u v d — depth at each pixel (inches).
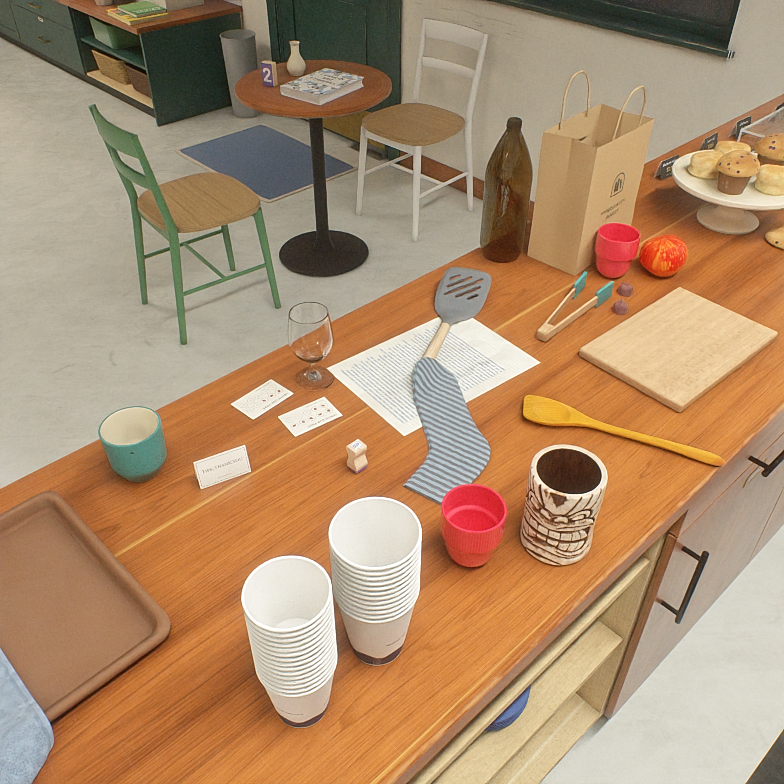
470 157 139.58
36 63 217.86
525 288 58.57
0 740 30.78
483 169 147.16
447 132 130.50
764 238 64.41
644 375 49.25
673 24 111.83
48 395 105.47
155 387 106.71
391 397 48.74
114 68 190.28
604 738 68.62
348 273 129.78
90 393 105.76
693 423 46.78
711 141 77.48
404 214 146.20
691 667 73.89
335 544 31.02
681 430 46.30
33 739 30.84
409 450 45.07
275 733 32.12
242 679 33.99
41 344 114.55
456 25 131.76
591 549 39.44
